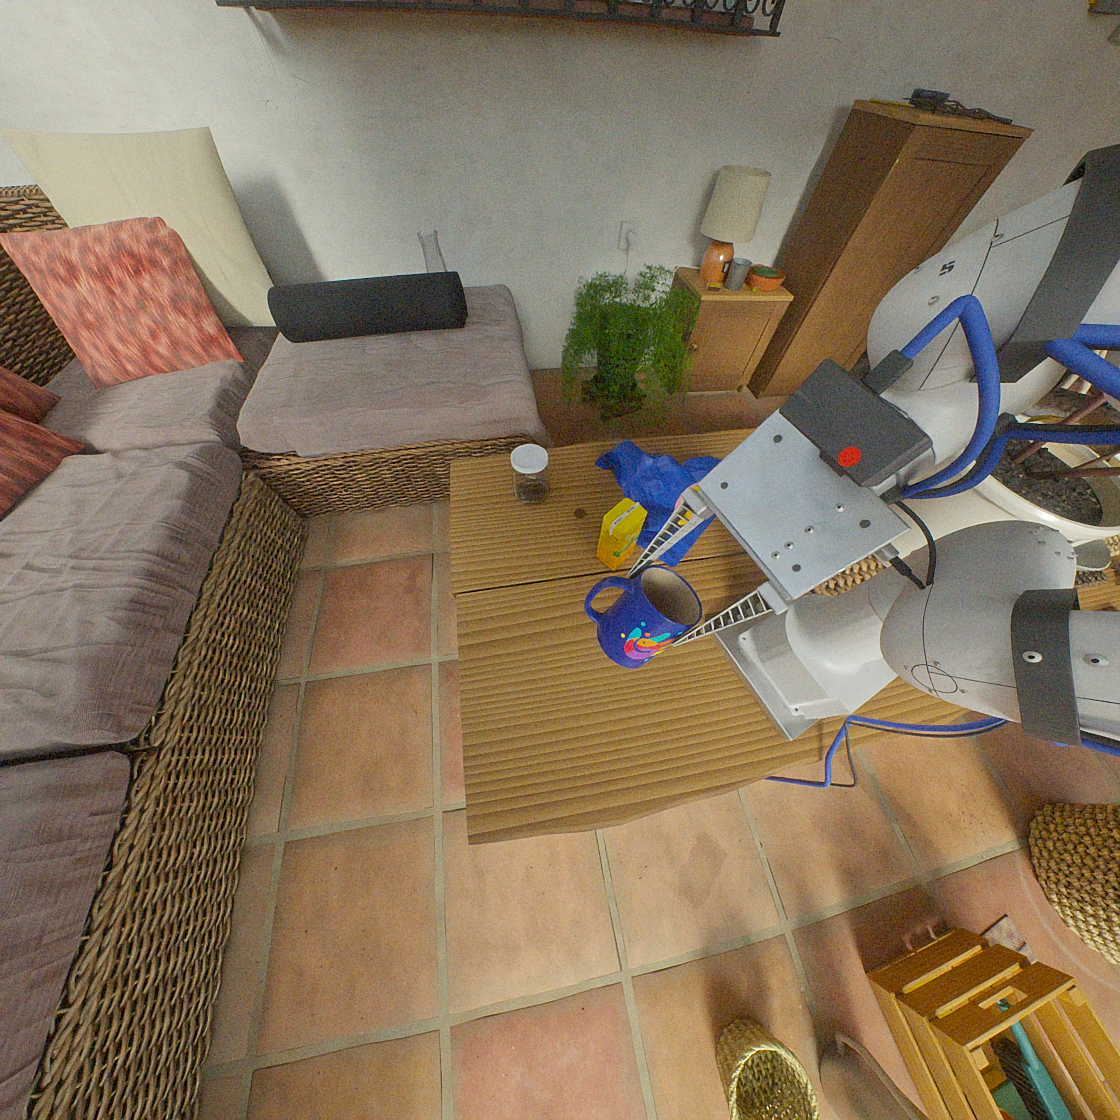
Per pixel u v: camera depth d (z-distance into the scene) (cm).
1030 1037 60.4
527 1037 62.4
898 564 21.7
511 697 43.0
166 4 69.9
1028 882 76.3
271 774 82.5
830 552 23.1
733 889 75.1
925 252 115.4
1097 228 10.7
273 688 89.9
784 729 40.4
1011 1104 56.2
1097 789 86.6
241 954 66.1
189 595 69.8
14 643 53.3
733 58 92.1
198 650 70.3
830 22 88.3
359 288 92.4
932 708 43.8
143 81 77.8
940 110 88.0
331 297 92.1
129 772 54.7
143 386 89.6
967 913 73.3
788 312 138.7
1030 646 14.7
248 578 86.7
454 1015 63.6
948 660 18.0
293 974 65.1
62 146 72.0
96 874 47.8
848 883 75.9
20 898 39.9
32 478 69.9
